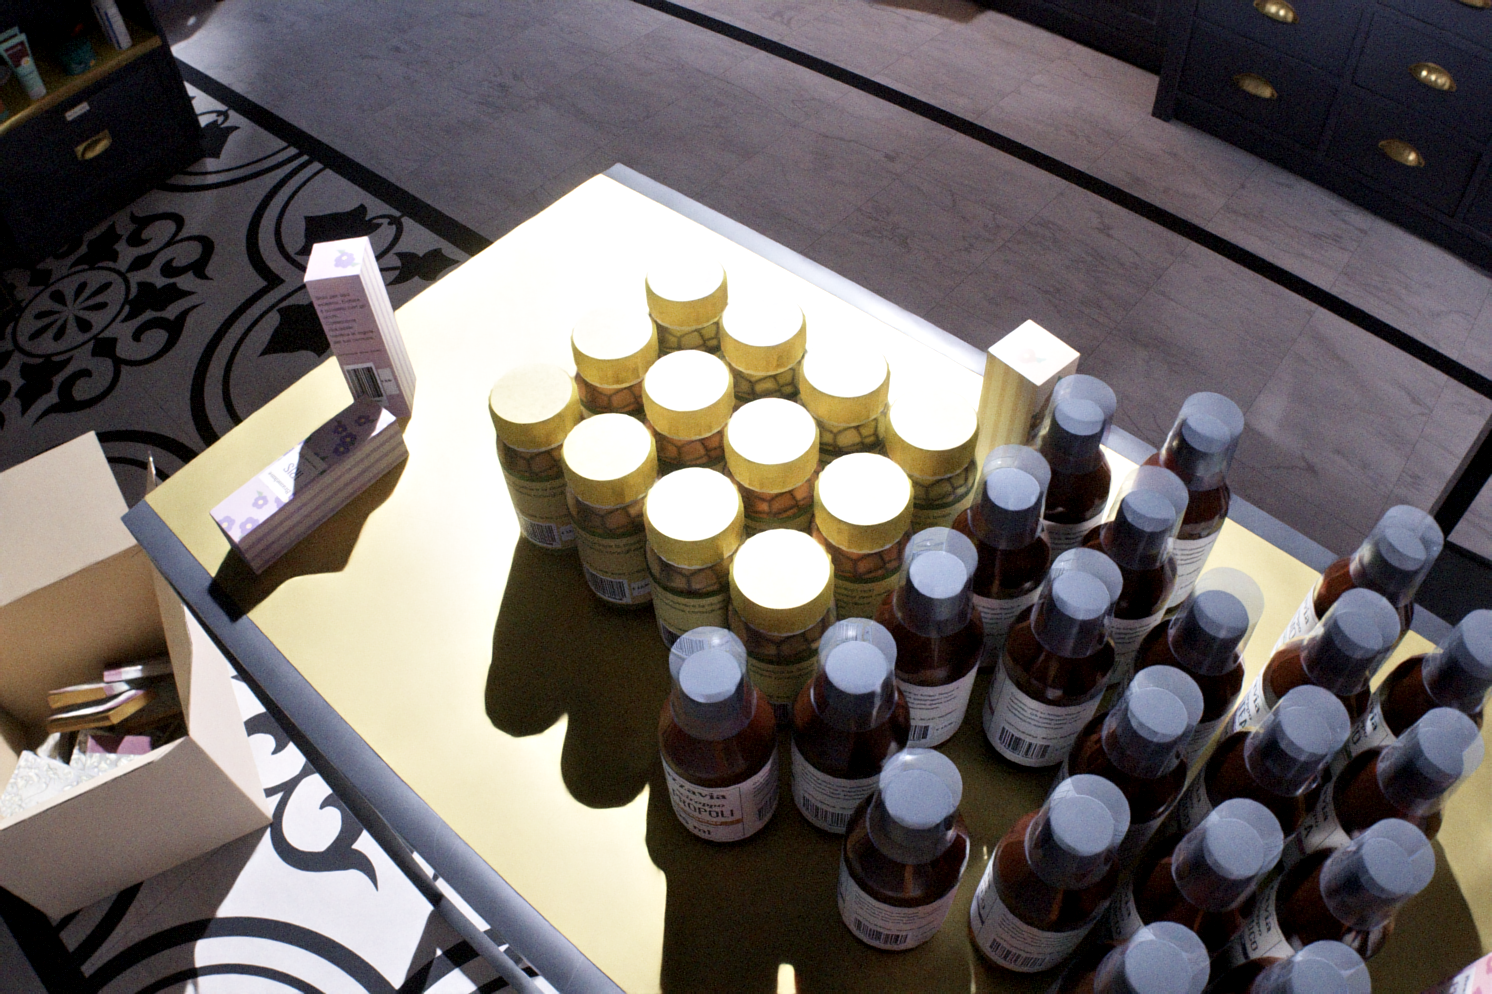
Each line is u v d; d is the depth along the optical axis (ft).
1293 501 6.508
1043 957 1.826
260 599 2.518
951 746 2.249
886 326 3.010
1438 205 7.764
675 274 2.491
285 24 10.792
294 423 2.865
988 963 1.969
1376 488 6.549
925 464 2.179
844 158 8.750
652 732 2.290
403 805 2.196
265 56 10.373
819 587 1.965
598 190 3.435
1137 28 9.310
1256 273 7.819
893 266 7.908
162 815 4.930
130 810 4.781
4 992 4.815
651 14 10.388
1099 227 8.155
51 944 4.981
